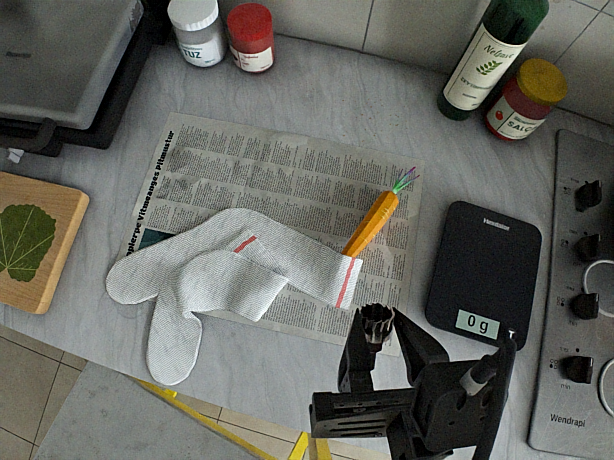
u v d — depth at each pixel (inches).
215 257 19.72
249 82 23.37
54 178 21.43
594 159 21.71
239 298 19.01
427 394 7.88
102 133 20.24
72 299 19.36
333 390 18.19
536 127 20.55
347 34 23.05
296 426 17.69
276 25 23.92
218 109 22.78
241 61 22.32
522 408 17.86
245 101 22.95
